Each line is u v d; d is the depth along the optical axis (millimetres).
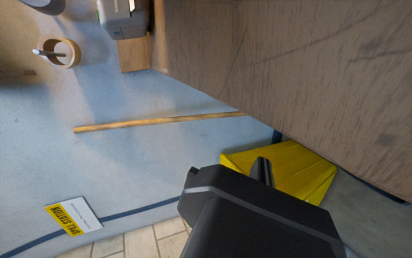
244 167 799
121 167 743
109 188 759
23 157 529
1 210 578
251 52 79
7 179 539
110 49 526
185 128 807
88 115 586
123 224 898
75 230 756
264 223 77
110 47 523
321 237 76
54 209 657
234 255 59
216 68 118
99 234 851
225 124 902
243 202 84
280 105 70
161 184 890
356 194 698
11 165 525
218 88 122
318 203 888
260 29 68
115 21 291
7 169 526
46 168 580
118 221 872
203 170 108
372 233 671
